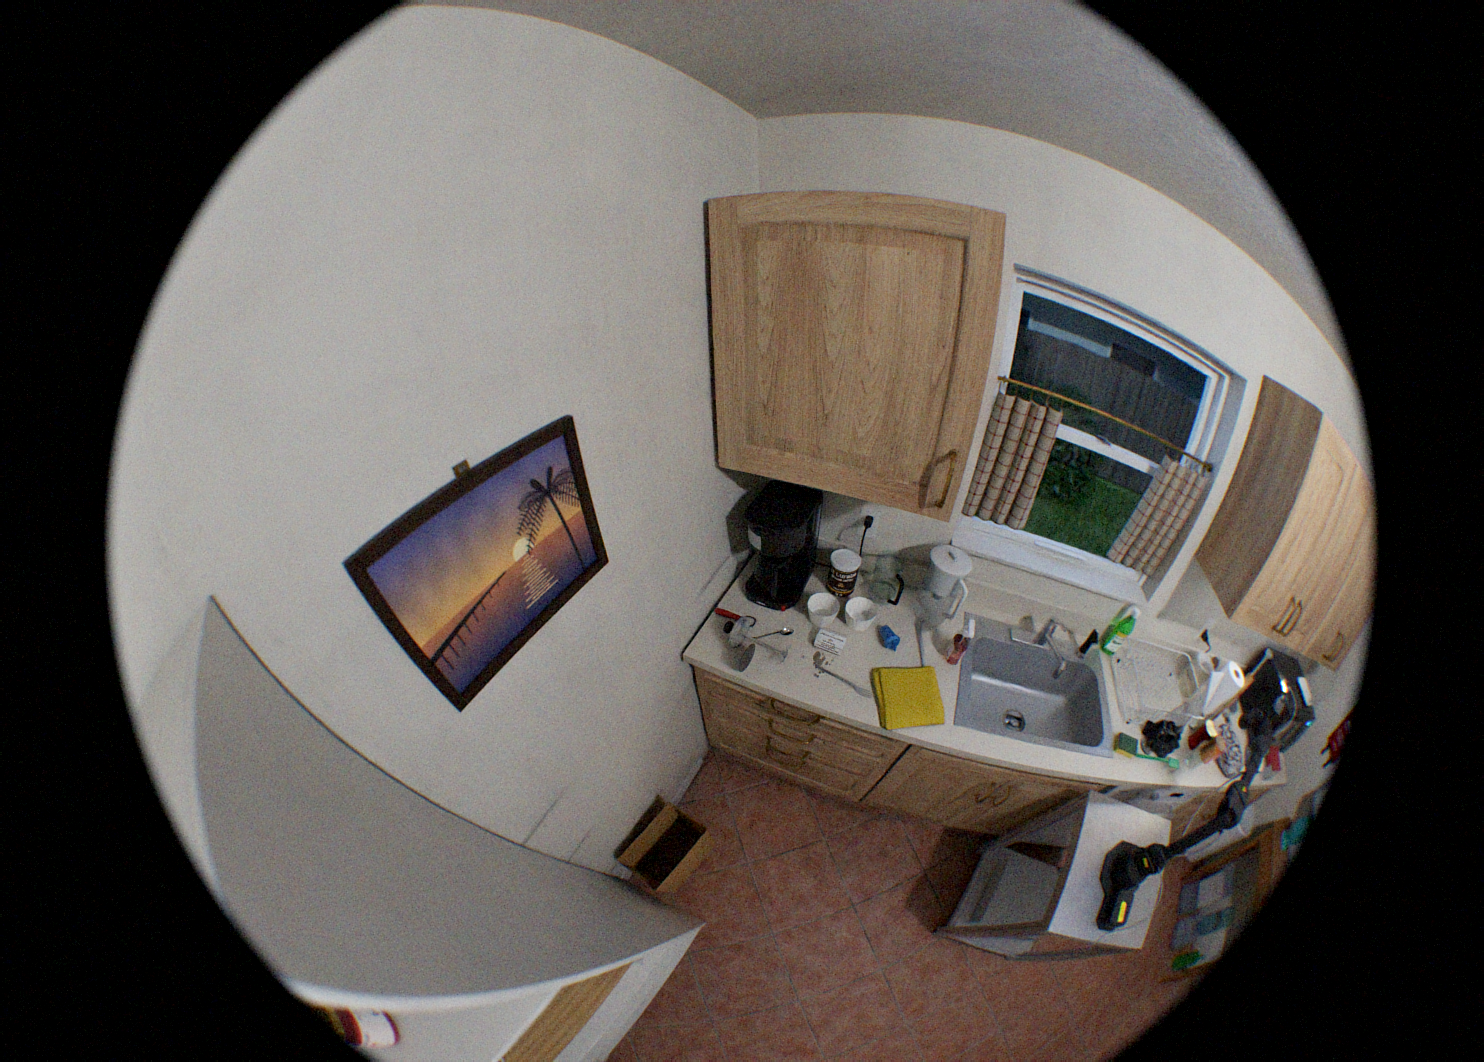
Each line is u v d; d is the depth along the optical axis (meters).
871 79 0.375
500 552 0.507
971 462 1.034
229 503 0.130
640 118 0.398
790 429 0.903
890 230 0.548
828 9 0.161
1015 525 1.113
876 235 0.565
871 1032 0.569
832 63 0.336
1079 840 0.584
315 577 0.249
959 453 0.742
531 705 0.635
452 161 0.212
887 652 1.141
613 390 0.646
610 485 0.716
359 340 0.235
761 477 1.427
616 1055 0.469
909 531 1.269
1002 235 0.446
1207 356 0.453
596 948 0.300
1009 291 0.707
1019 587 1.164
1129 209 0.355
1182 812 0.566
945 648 1.134
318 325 0.180
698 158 0.572
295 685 0.216
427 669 0.402
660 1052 0.519
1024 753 0.803
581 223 0.436
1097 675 0.940
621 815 1.069
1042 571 1.067
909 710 0.953
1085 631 1.076
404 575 0.363
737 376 0.880
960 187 0.595
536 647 0.627
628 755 1.032
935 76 0.297
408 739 0.382
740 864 1.299
